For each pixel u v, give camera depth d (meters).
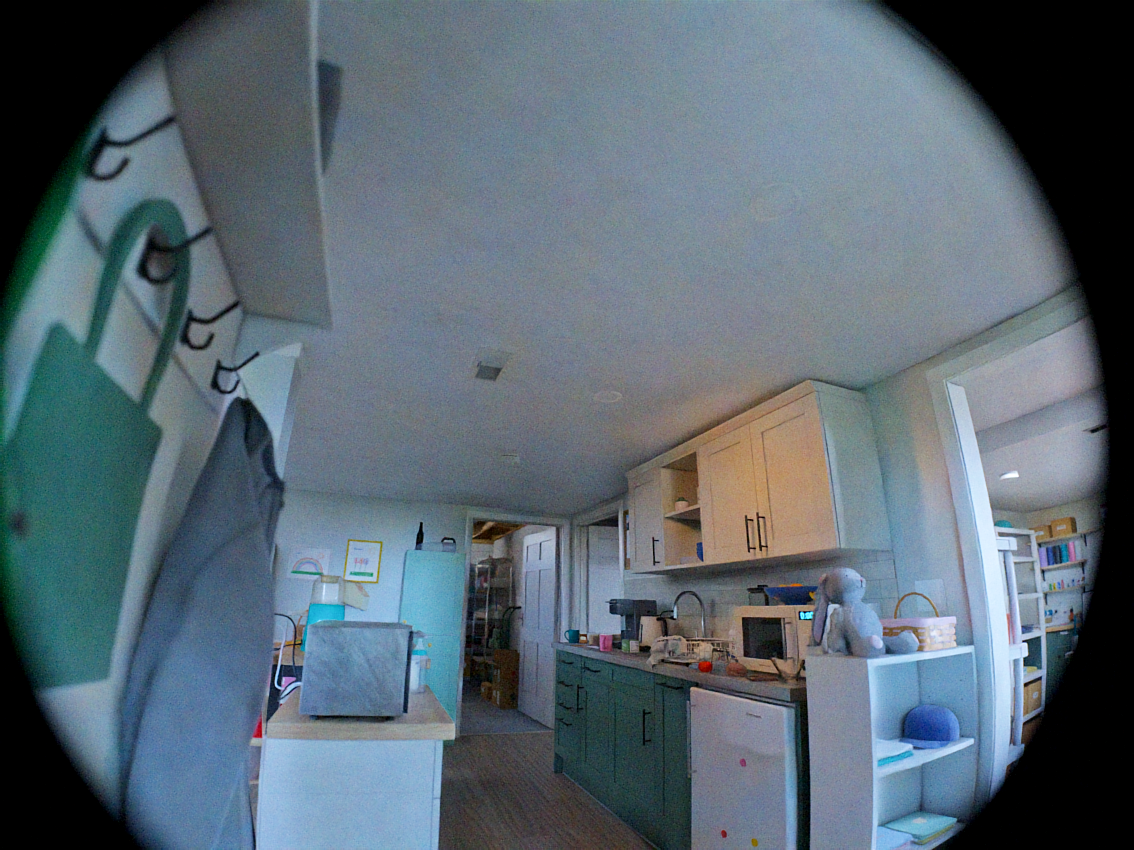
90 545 0.463
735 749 1.695
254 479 0.829
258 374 1.766
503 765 3.464
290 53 0.472
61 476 0.401
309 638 1.192
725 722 1.771
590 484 3.870
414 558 4.203
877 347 1.738
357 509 4.477
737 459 2.353
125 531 0.542
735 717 1.726
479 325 1.706
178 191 0.591
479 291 1.519
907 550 1.785
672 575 3.291
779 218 1.170
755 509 2.184
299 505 4.320
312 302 0.940
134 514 0.564
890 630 1.531
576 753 3.046
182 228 0.575
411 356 1.933
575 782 3.119
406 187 1.126
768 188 1.084
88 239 0.439
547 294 1.525
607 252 1.334
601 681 2.847
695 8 0.721
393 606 4.347
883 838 1.253
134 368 0.594
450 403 2.378
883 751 1.284
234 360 0.941
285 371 1.803
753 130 0.944
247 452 0.817
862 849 1.149
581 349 1.846
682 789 2.004
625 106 0.914
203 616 0.672
